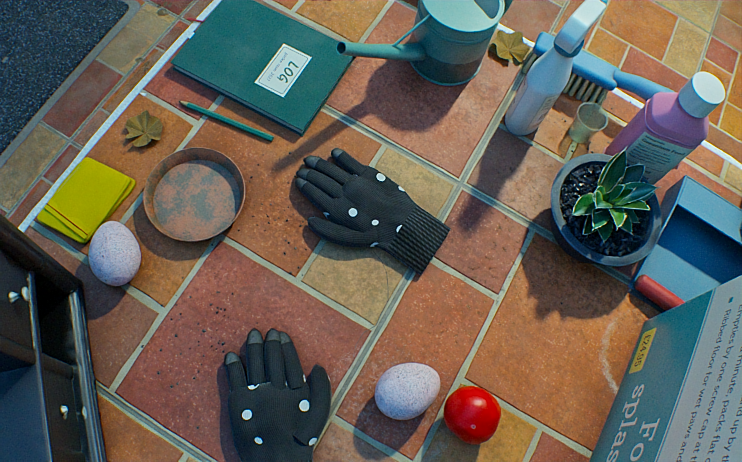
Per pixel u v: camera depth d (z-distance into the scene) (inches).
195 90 31.73
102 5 62.16
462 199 30.99
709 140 64.24
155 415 25.74
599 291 29.94
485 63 34.27
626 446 24.15
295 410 25.55
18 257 21.64
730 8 72.43
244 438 24.87
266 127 31.35
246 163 30.50
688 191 30.25
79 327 26.07
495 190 31.37
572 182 29.38
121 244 26.10
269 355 26.12
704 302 24.28
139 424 25.56
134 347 26.69
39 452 20.51
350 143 31.50
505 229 30.63
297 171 30.11
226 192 29.66
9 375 21.36
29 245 21.87
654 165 29.79
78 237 27.71
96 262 25.78
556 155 32.59
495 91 33.63
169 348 26.85
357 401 26.88
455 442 26.64
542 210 31.24
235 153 30.64
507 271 29.83
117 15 61.82
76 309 26.32
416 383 25.08
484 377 27.83
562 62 27.48
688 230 31.62
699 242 31.43
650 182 31.29
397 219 29.16
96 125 57.30
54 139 56.33
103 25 61.22
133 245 26.62
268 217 29.58
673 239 31.32
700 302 24.64
